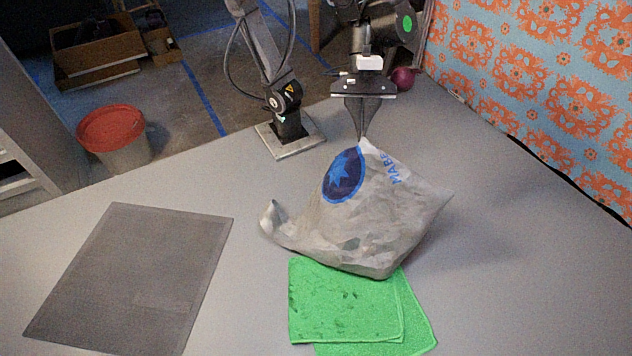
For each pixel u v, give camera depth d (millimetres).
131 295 670
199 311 648
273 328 625
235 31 735
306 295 651
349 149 622
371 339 599
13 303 667
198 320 637
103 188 845
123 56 2441
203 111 2245
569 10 684
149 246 738
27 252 738
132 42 2411
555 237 727
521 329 612
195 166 884
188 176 863
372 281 665
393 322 616
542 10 725
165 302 659
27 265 718
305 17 3037
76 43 2450
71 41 2489
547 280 668
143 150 1880
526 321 621
